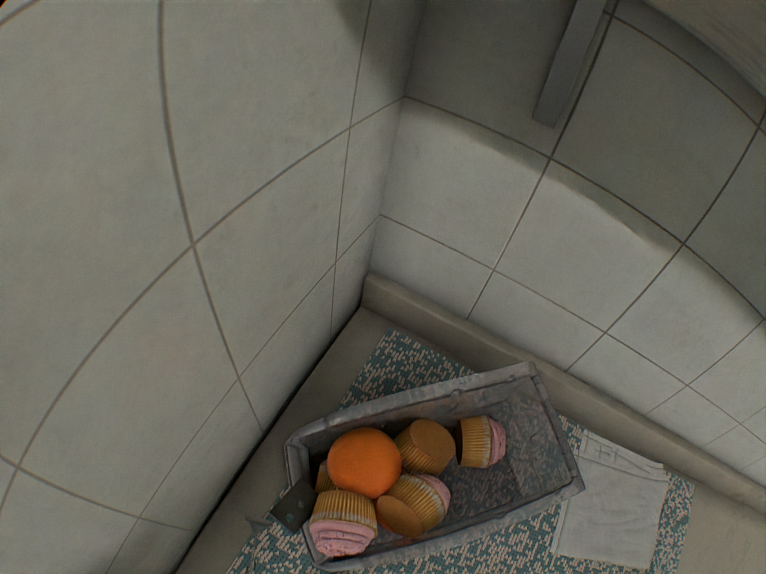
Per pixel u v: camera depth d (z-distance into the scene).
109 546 0.167
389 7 0.195
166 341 0.181
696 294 0.293
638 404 0.439
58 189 0.079
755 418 0.328
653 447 0.449
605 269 0.338
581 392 0.448
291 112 0.185
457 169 0.344
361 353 0.496
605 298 0.361
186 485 0.268
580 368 0.450
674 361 0.361
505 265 0.399
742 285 0.251
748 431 0.348
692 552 0.369
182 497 0.267
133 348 0.155
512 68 0.247
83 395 0.127
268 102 0.163
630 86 0.207
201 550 0.312
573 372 0.461
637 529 0.393
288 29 0.138
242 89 0.140
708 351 0.323
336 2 0.151
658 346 0.362
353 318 0.524
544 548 0.377
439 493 0.321
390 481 0.325
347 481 0.317
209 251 0.185
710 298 0.285
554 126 0.260
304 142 0.215
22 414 0.087
